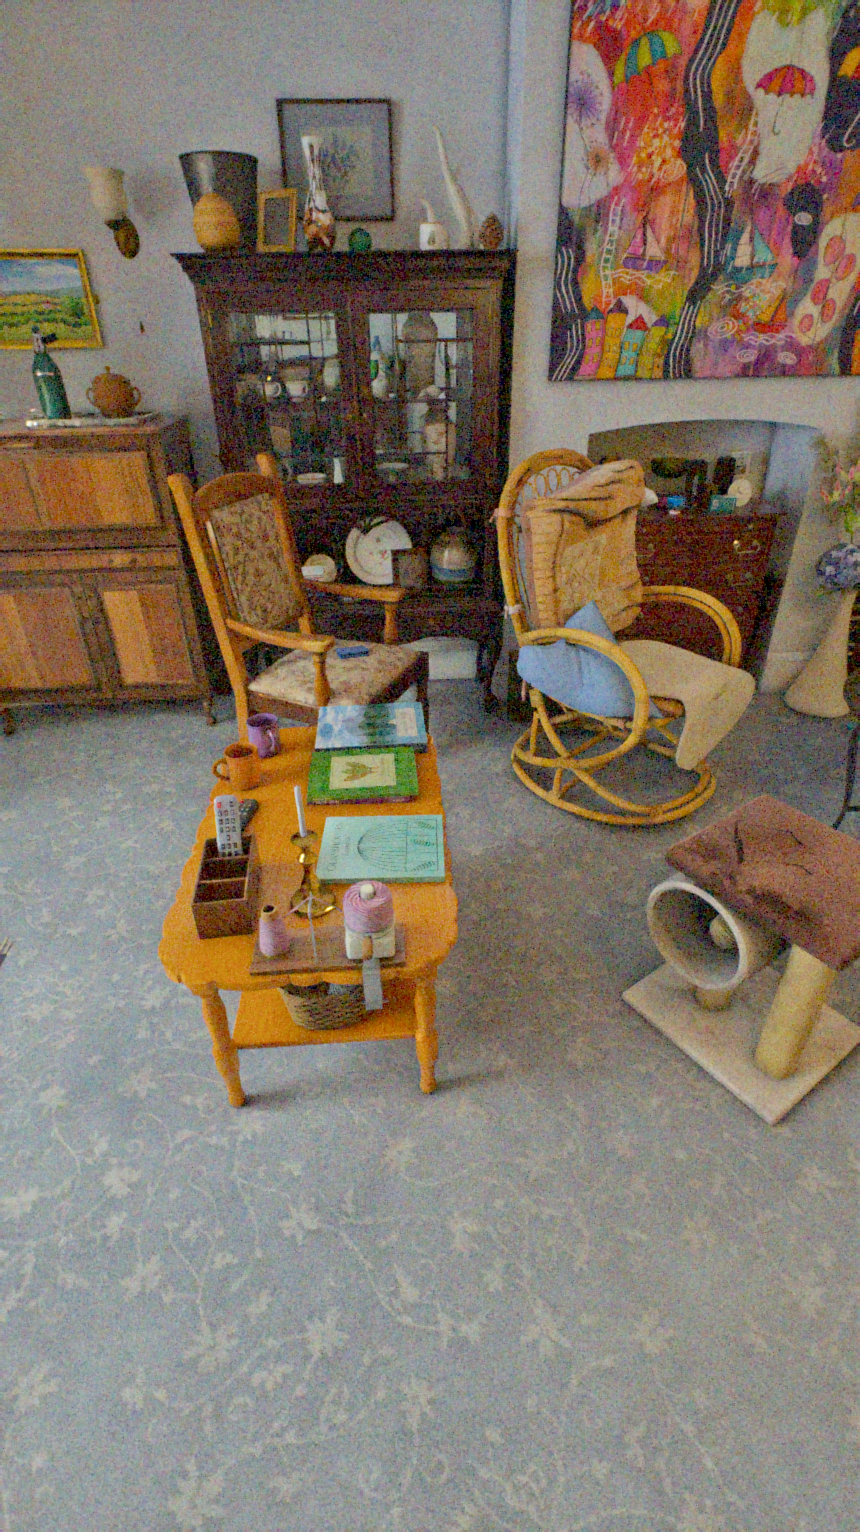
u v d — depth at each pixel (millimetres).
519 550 2860
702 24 2058
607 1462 1057
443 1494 1030
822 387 2621
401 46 2284
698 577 2890
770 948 1453
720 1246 1302
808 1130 1487
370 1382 1141
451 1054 1656
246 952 1268
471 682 3401
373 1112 1536
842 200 2299
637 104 2141
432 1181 1409
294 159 2402
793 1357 1161
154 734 3005
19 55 2236
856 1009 1747
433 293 2330
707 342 2484
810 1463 1052
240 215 2285
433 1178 1414
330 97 2337
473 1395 1125
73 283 2545
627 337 2460
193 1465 1061
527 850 2299
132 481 2489
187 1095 1577
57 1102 1567
